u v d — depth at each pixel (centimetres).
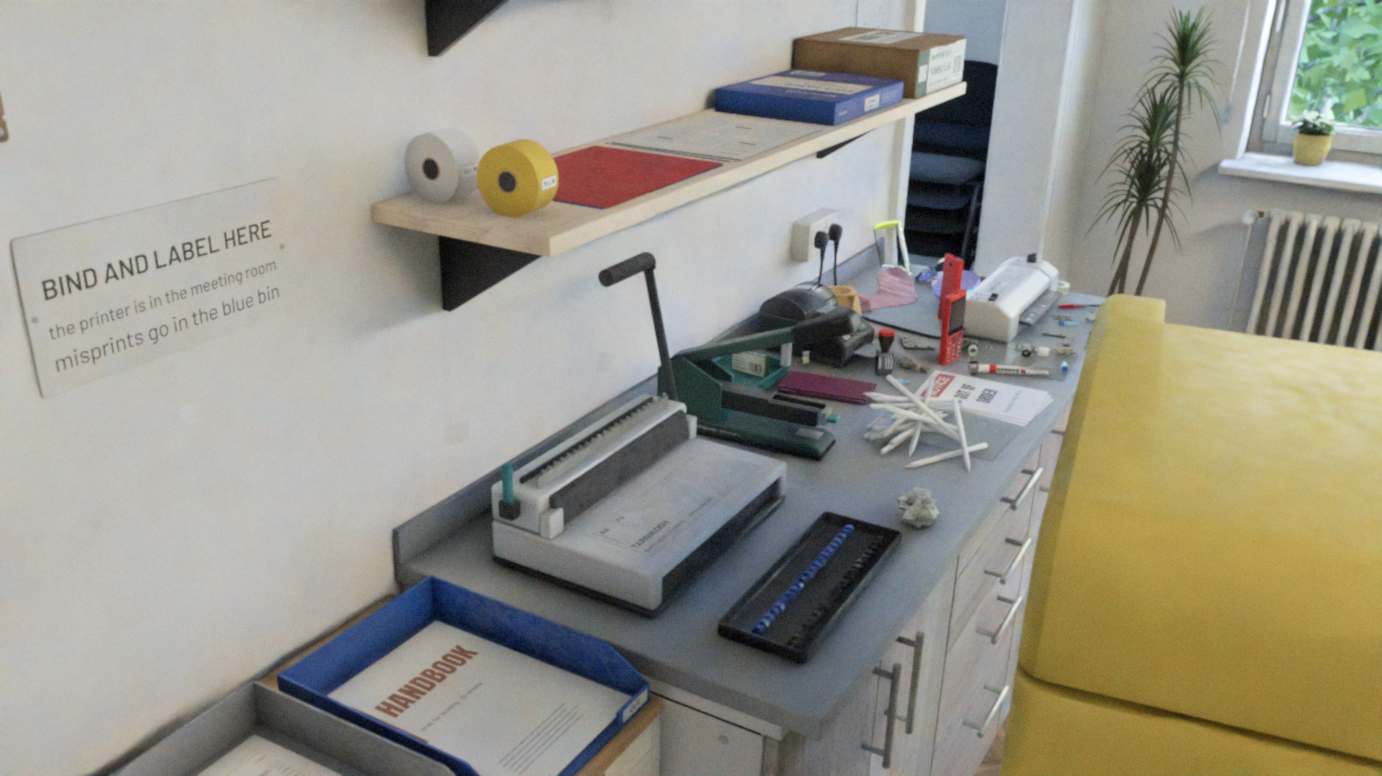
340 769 127.0
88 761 123.5
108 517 119.2
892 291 267.8
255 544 137.0
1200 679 87.1
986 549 209.5
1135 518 89.5
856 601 152.6
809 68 227.1
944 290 250.2
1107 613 88.0
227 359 127.7
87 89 107.5
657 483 166.8
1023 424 204.4
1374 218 432.4
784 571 158.3
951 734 217.9
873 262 288.1
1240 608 84.8
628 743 134.2
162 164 115.8
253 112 123.7
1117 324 131.4
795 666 139.6
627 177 155.3
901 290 270.0
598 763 129.4
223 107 120.4
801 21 229.5
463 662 143.9
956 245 468.3
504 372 171.2
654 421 173.5
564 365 184.3
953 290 246.9
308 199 132.6
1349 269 441.9
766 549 164.0
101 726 123.9
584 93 173.3
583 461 160.9
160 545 125.4
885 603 152.3
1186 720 89.5
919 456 192.0
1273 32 450.2
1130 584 87.2
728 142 177.6
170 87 114.7
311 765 127.1
